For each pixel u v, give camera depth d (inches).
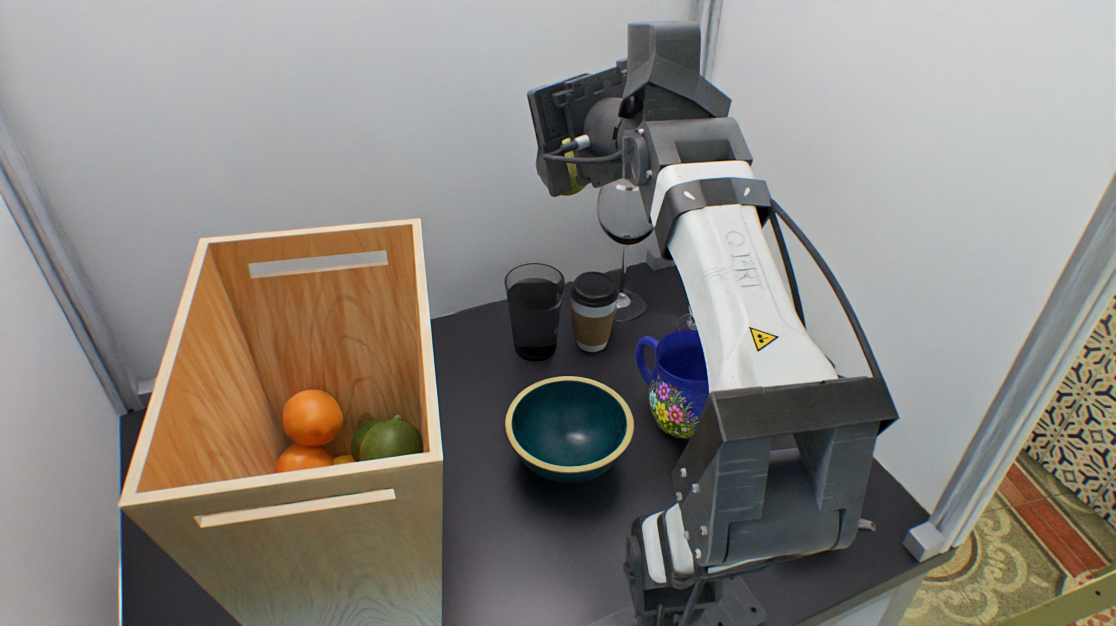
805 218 37.26
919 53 28.73
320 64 33.40
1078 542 71.52
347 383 31.83
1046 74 24.50
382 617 27.01
